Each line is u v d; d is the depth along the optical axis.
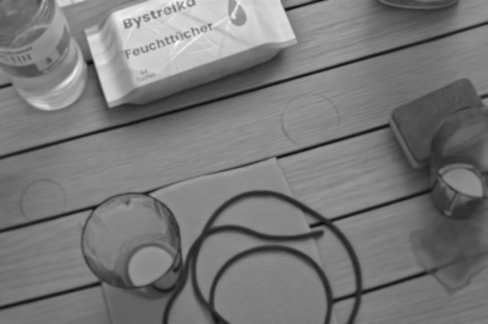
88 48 1.137
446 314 0.978
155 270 1.013
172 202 1.048
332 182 1.049
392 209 1.032
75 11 1.159
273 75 1.108
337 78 1.102
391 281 0.998
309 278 1.003
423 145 1.027
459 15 1.126
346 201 1.039
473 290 0.987
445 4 1.119
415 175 1.046
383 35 1.121
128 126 1.092
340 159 1.060
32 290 1.015
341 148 1.065
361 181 1.048
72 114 1.102
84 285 1.016
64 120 1.099
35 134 1.094
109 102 1.081
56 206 1.055
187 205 1.046
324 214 1.034
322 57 1.114
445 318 0.976
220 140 1.078
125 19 1.092
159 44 1.075
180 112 1.096
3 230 1.053
